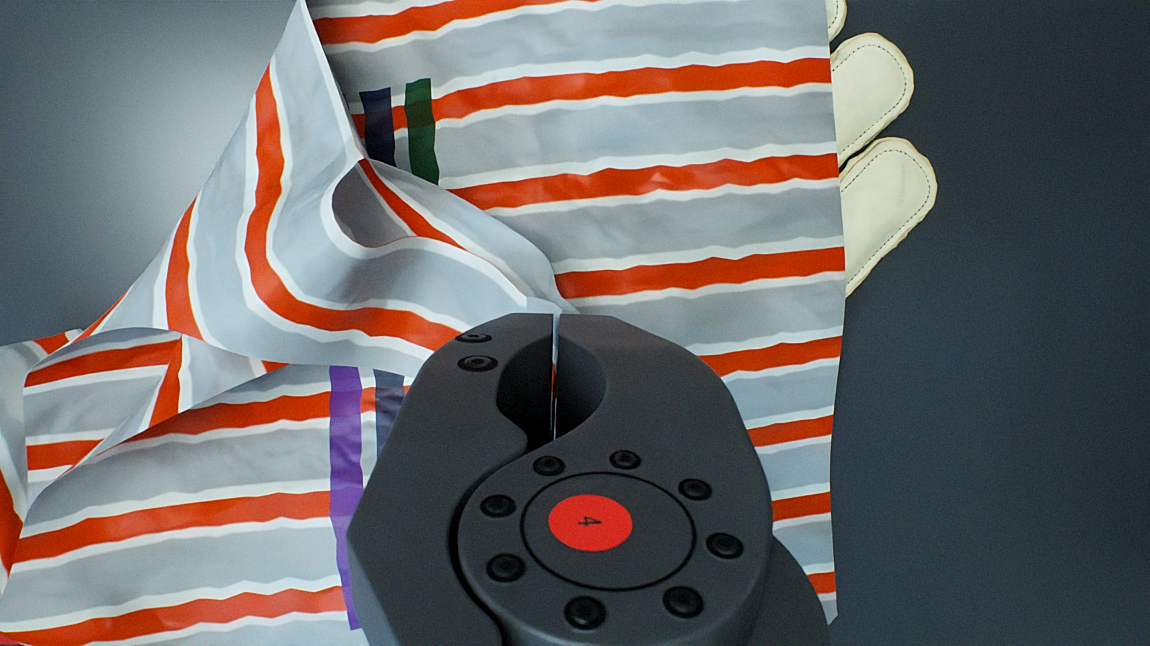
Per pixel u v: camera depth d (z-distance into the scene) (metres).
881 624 0.324
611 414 0.129
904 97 0.289
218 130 0.289
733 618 0.089
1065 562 0.326
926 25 0.300
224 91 0.287
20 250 0.289
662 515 0.105
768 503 0.108
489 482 0.110
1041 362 0.316
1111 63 0.305
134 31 0.283
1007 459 0.320
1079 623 0.329
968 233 0.309
